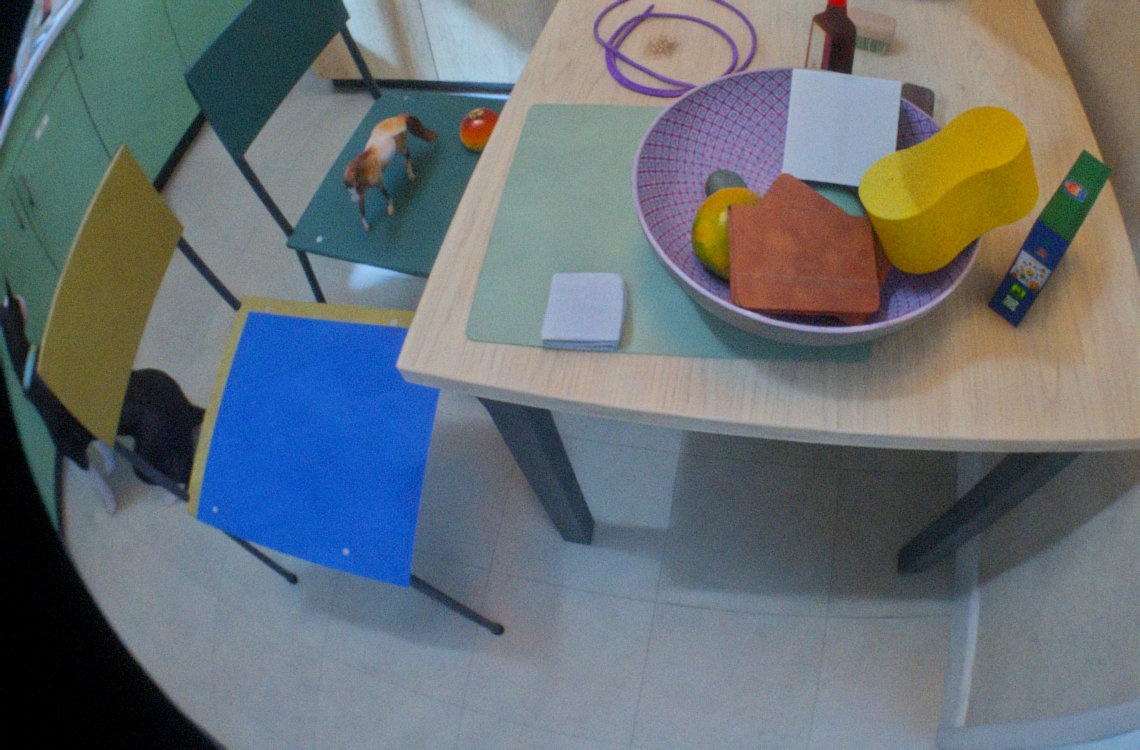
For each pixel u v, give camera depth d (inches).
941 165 20.45
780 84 26.90
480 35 67.41
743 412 22.00
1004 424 21.42
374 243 40.25
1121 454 26.49
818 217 22.23
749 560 45.63
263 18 35.08
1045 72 34.06
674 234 24.54
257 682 34.37
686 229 25.17
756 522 47.50
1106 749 28.85
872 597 43.37
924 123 25.17
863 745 35.48
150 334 54.93
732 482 49.52
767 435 22.32
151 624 33.71
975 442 21.35
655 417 22.30
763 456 50.84
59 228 44.50
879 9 36.84
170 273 60.09
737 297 20.58
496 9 64.65
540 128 30.07
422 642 40.22
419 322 23.90
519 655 40.40
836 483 49.31
